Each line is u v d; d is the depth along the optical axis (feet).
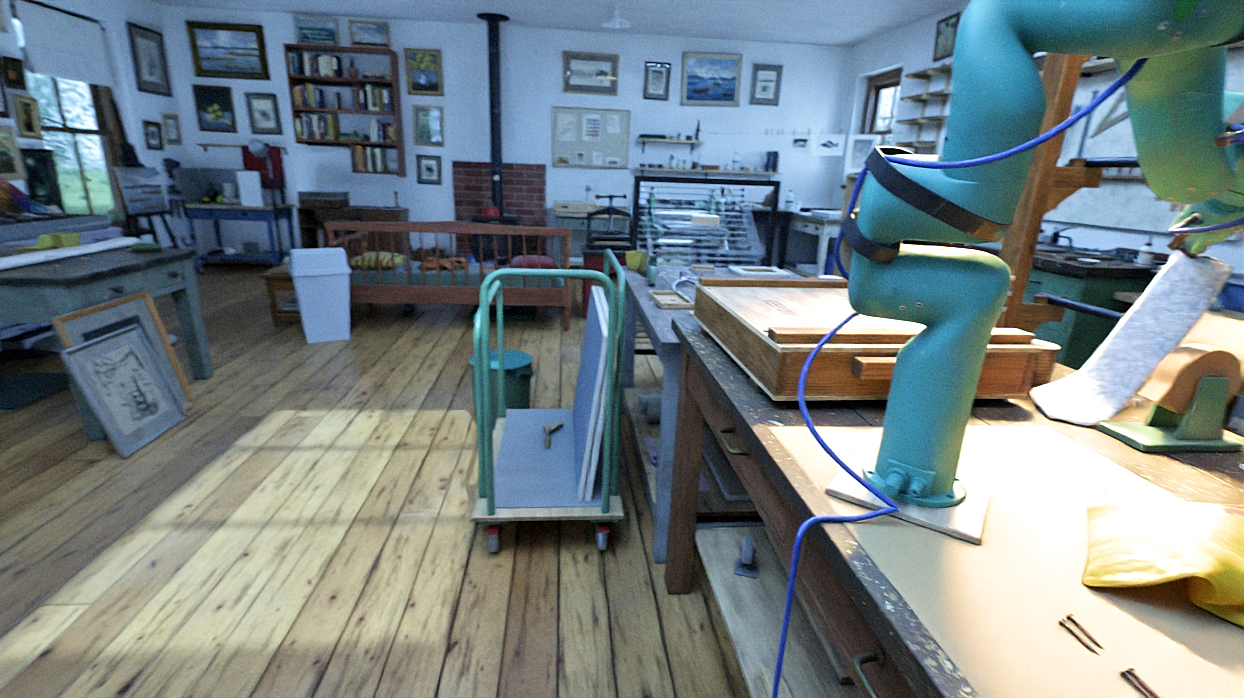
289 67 20.344
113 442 8.183
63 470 7.933
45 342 9.919
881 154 2.129
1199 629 1.833
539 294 15.202
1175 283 3.086
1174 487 2.703
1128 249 11.220
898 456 2.452
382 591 5.940
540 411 9.001
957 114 1.946
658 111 22.542
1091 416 3.332
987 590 1.969
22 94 14.925
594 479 7.101
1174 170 2.242
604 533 6.565
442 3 18.550
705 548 5.643
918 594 1.935
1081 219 12.401
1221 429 3.091
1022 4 1.818
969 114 1.902
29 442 8.645
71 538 6.579
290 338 14.033
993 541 2.242
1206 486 2.723
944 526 2.270
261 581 6.016
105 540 6.552
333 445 8.911
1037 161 4.821
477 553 6.575
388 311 16.907
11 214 13.018
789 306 4.296
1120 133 11.550
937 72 16.730
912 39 18.651
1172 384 3.028
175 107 20.830
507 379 9.313
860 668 2.026
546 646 5.340
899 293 2.274
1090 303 9.771
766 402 3.521
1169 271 3.110
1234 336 3.699
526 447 7.838
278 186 21.868
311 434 9.233
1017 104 1.825
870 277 2.292
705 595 6.060
